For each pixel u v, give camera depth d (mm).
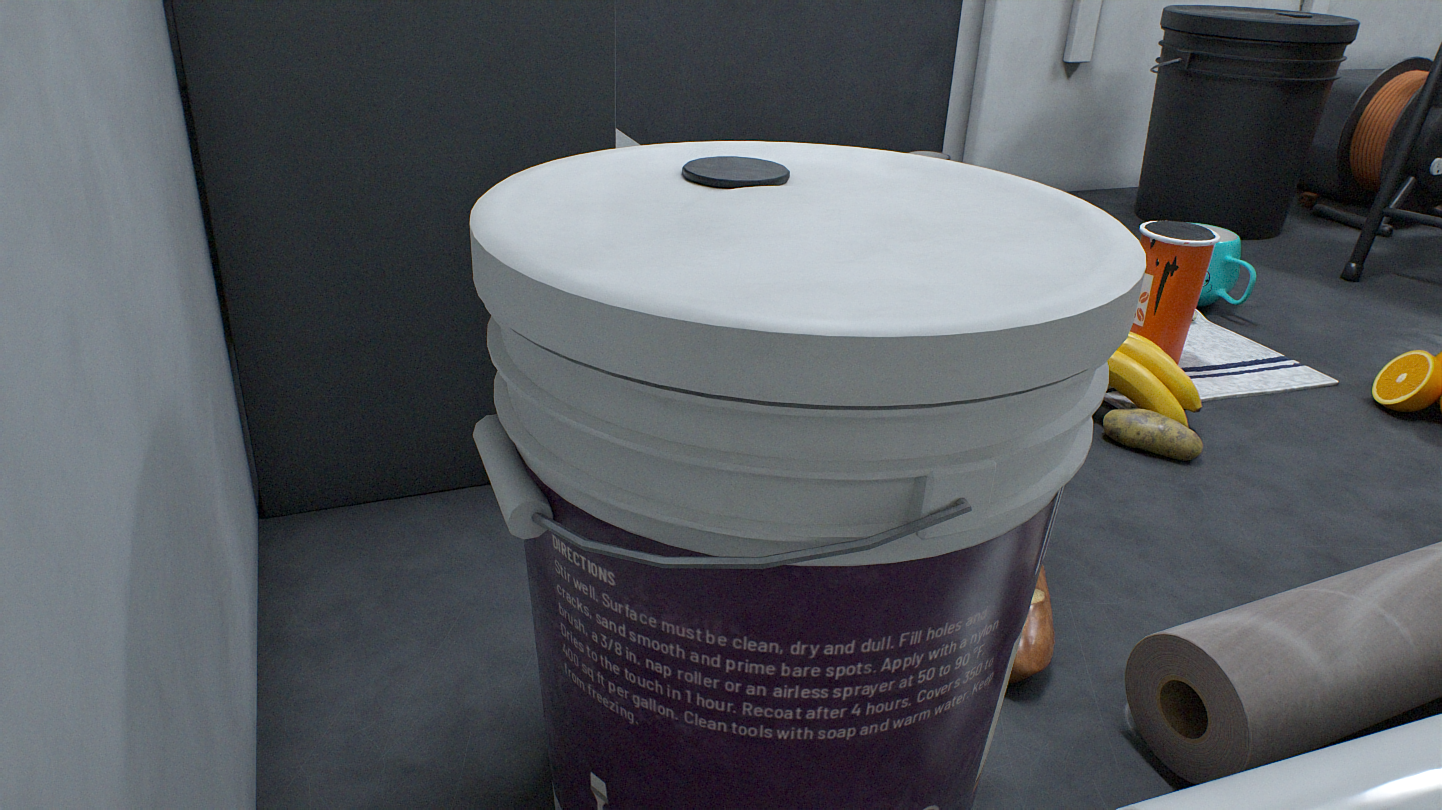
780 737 463
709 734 469
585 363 394
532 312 405
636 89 1765
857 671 447
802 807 486
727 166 571
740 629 436
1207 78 1763
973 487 403
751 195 527
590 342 388
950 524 407
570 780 558
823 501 401
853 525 408
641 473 416
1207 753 650
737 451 394
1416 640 682
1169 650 666
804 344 359
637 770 502
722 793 486
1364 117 1928
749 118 1865
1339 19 1800
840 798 487
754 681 448
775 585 422
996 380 379
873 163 615
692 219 484
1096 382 471
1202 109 1786
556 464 443
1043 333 380
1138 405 1120
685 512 412
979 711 511
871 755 477
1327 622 672
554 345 402
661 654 457
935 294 407
